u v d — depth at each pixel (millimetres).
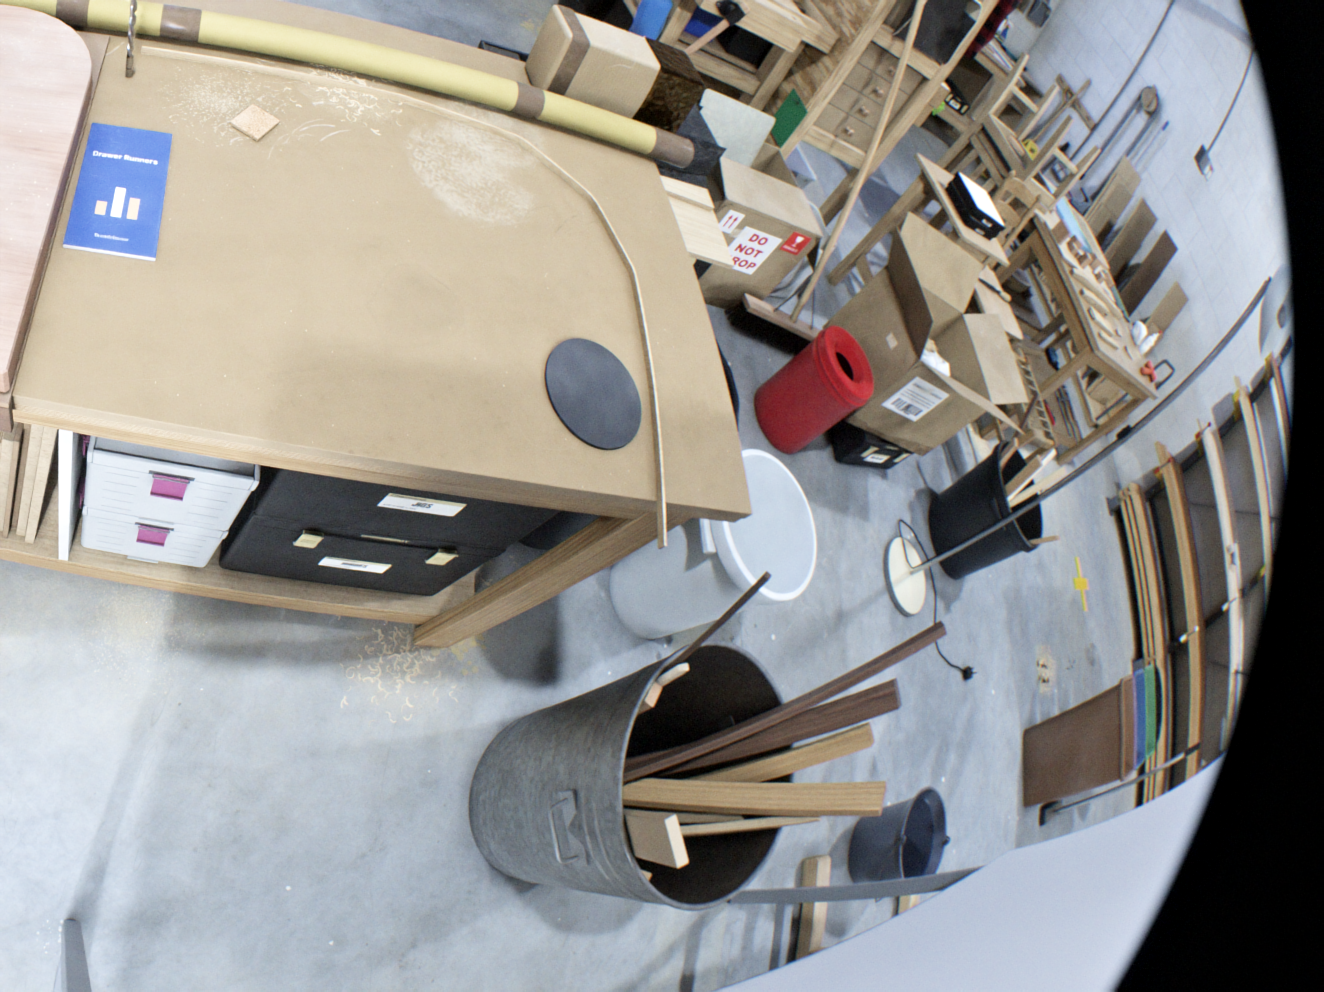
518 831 1049
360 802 1289
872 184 2377
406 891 1176
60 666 1468
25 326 795
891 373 1322
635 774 979
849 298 1967
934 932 262
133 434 862
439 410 759
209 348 802
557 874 941
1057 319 1517
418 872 1195
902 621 1286
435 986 1050
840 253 2096
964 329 1279
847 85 1507
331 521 1151
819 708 720
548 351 796
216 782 1333
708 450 717
